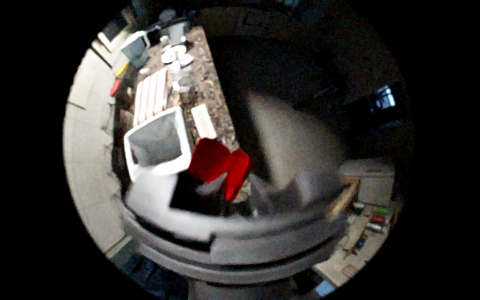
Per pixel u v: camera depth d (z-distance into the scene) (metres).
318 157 1.493
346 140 1.726
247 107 1.390
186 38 0.452
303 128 1.496
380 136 0.786
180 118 0.262
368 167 0.747
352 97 1.469
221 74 1.395
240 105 1.379
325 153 1.533
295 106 1.519
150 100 0.376
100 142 0.161
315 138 1.520
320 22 0.725
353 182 0.870
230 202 0.392
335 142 1.619
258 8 0.786
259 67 1.512
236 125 1.341
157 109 0.360
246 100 1.400
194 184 0.380
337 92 1.733
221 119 0.424
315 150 1.495
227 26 1.185
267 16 0.949
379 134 0.812
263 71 1.512
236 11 0.813
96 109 0.121
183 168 0.248
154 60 0.401
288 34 1.478
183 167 0.249
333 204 0.971
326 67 1.656
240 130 1.341
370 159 0.828
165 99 0.388
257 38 1.653
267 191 0.063
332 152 1.574
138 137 0.252
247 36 1.620
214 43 1.467
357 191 0.712
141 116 0.347
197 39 0.461
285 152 1.401
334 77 1.662
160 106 0.363
